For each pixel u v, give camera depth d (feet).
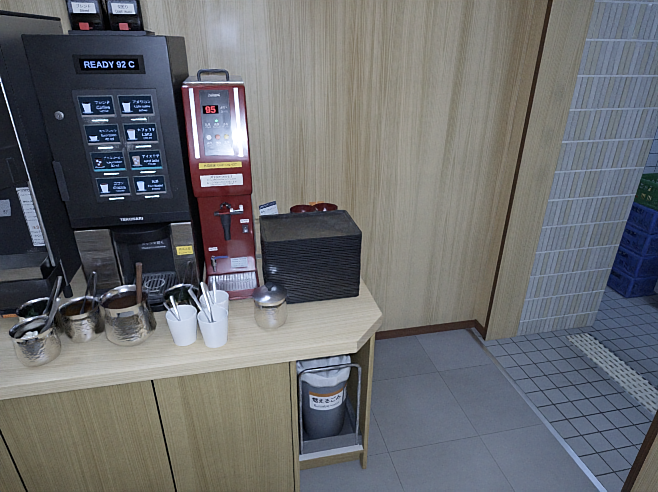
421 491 5.911
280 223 5.134
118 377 4.016
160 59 3.980
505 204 7.899
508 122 7.489
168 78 4.059
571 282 8.723
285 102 6.572
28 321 4.142
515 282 8.407
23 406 4.045
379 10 6.308
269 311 4.485
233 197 4.946
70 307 4.452
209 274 5.289
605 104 7.186
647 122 7.506
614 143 7.545
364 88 6.732
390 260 8.170
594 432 6.830
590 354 8.549
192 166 4.445
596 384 7.794
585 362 8.330
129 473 4.667
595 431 6.848
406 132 7.177
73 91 3.923
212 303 4.625
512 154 7.578
